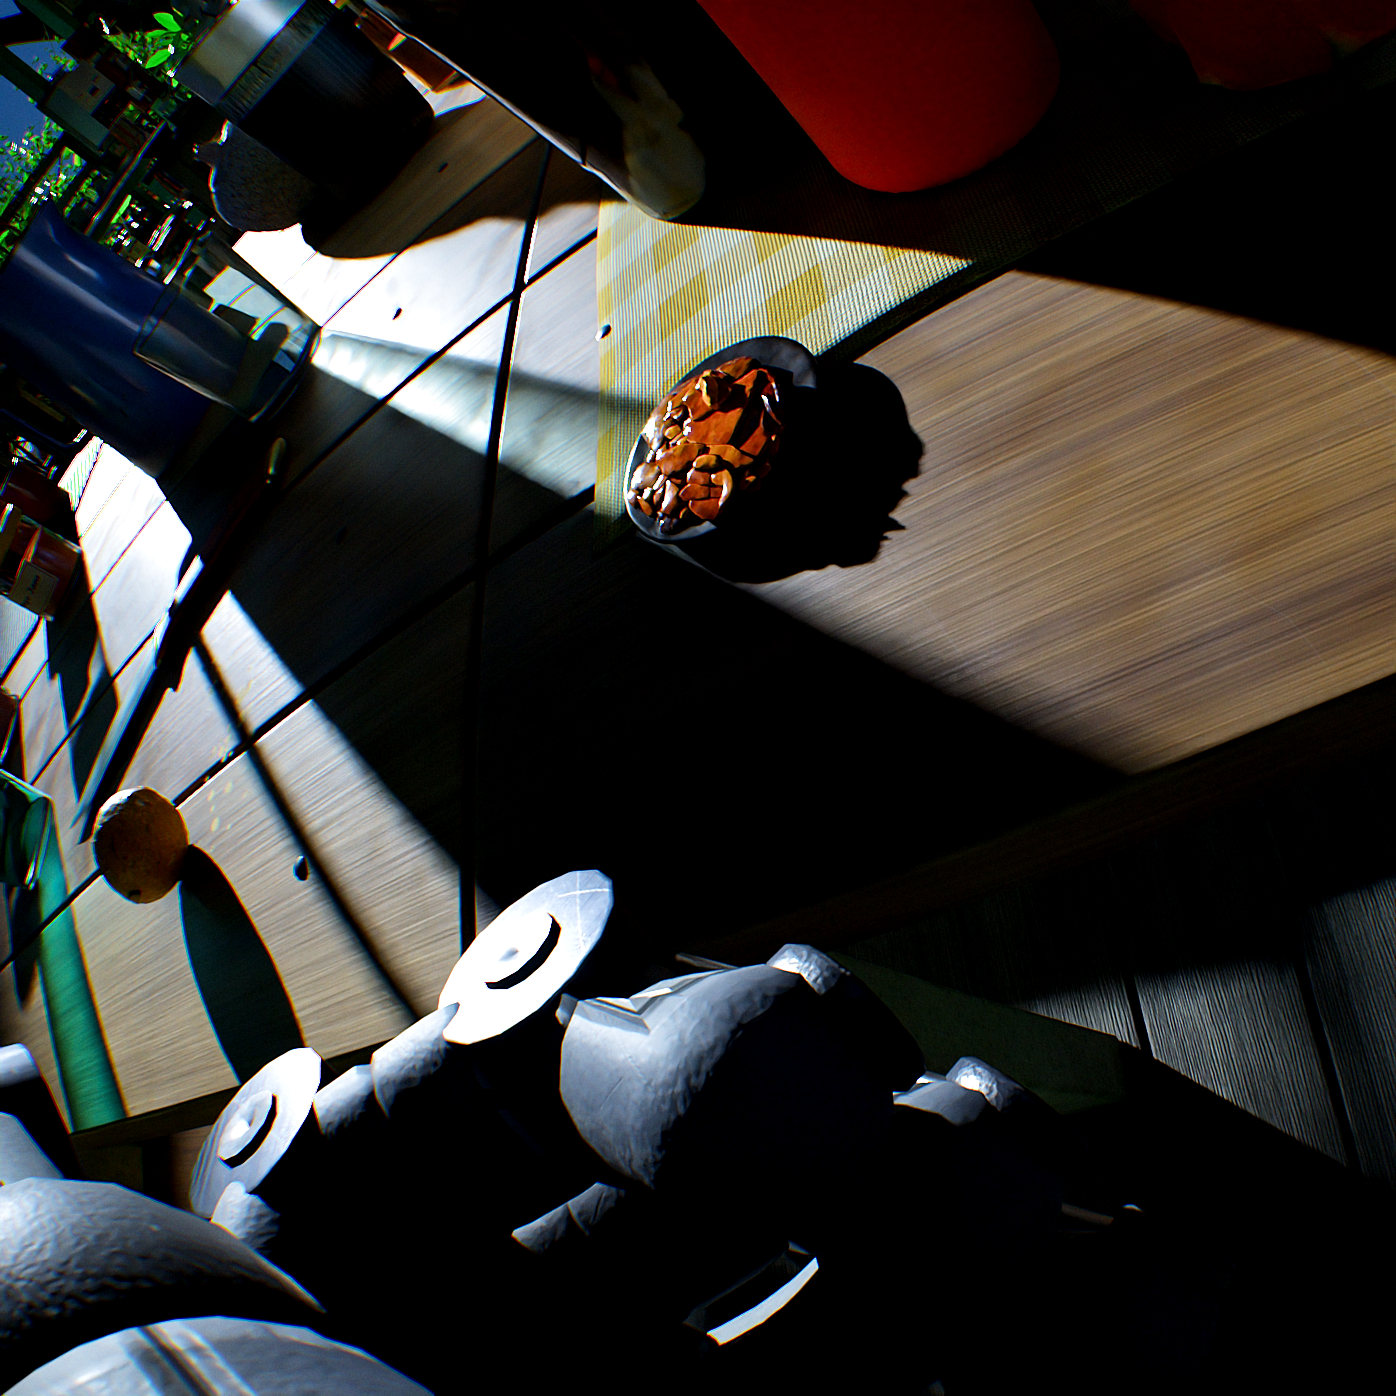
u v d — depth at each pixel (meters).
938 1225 0.052
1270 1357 0.738
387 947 0.253
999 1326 0.060
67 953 0.394
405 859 0.261
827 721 0.212
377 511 0.343
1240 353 0.201
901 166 0.247
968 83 0.227
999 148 0.246
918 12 0.207
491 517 0.301
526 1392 0.056
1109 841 0.197
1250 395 0.196
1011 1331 0.059
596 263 0.333
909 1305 0.065
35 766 0.536
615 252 0.328
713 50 0.268
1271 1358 0.737
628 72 0.254
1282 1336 0.741
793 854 0.204
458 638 0.284
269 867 0.299
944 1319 0.064
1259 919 0.890
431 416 0.349
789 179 0.296
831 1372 0.067
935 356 0.237
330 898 0.274
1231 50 0.185
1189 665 0.182
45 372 0.455
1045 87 0.242
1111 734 0.184
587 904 0.058
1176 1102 0.862
